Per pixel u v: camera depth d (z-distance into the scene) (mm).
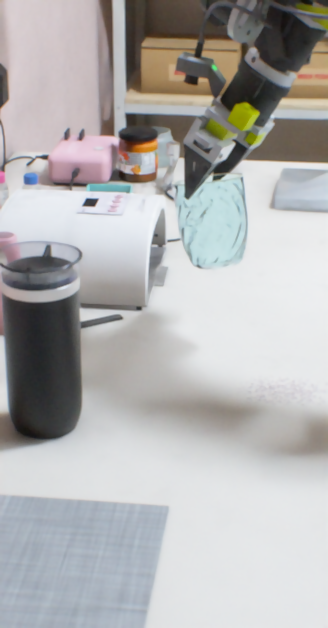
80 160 1880
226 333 1402
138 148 1894
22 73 2122
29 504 1068
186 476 1115
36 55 2225
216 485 1101
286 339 1388
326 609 940
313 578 975
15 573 976
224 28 3220
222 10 1252
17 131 2106
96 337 1390
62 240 1460
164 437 1180
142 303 1457
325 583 970
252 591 959
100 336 1393
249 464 1135
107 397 1256
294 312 1459
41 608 935
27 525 1038
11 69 2041
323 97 2909
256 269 1586
